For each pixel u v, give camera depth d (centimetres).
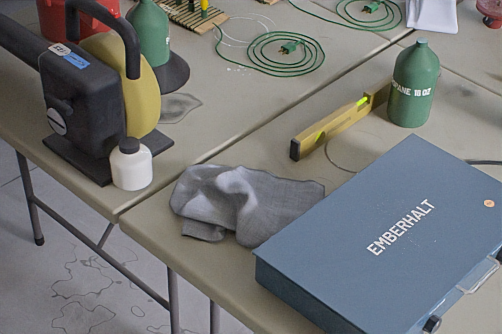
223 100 192.7
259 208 161.7
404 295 141.6
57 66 160.0
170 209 166.0
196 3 219.9
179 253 157.6
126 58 156.2
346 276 144.0
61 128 169.4
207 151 179.4
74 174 171.9
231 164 176.7
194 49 207.2
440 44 214.7
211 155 179.9
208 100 192.4
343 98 195.7
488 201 159.7
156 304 243.4
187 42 209.3
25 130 181.2
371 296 141.1
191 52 206.2
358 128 187.8
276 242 149.0
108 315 239.6
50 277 248.7
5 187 275.6
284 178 173.4
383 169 164.9
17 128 181.6
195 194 164.9
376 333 135.5
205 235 160.8
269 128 186.2
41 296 243.3
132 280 222.7
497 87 202.2
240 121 187.4
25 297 242.8
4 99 188.7
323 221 153.5
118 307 241.9
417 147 170.4
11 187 275.7
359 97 196.3
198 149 179.7
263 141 182.8
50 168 174.2
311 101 194.2
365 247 149.3
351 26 218.7
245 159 178.1
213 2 223.8
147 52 189.0
